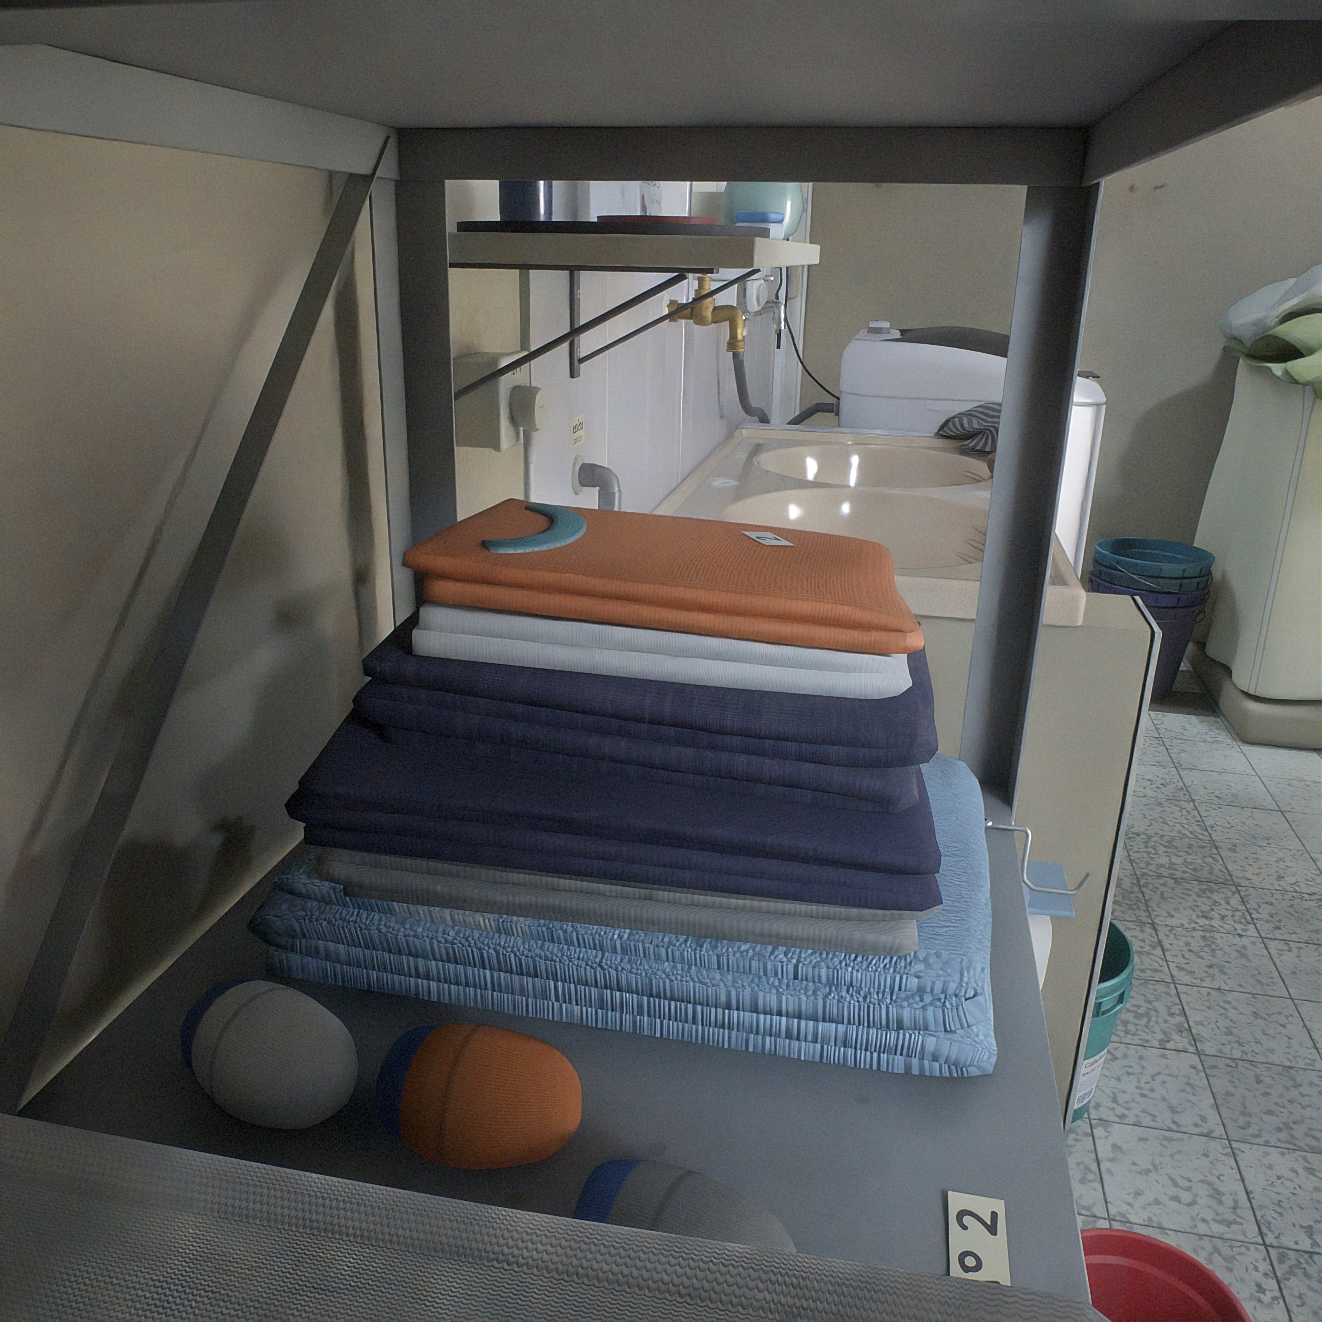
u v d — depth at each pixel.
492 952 0.474
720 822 0.426
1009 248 3.511
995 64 0.399
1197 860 2.444
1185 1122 1.696
